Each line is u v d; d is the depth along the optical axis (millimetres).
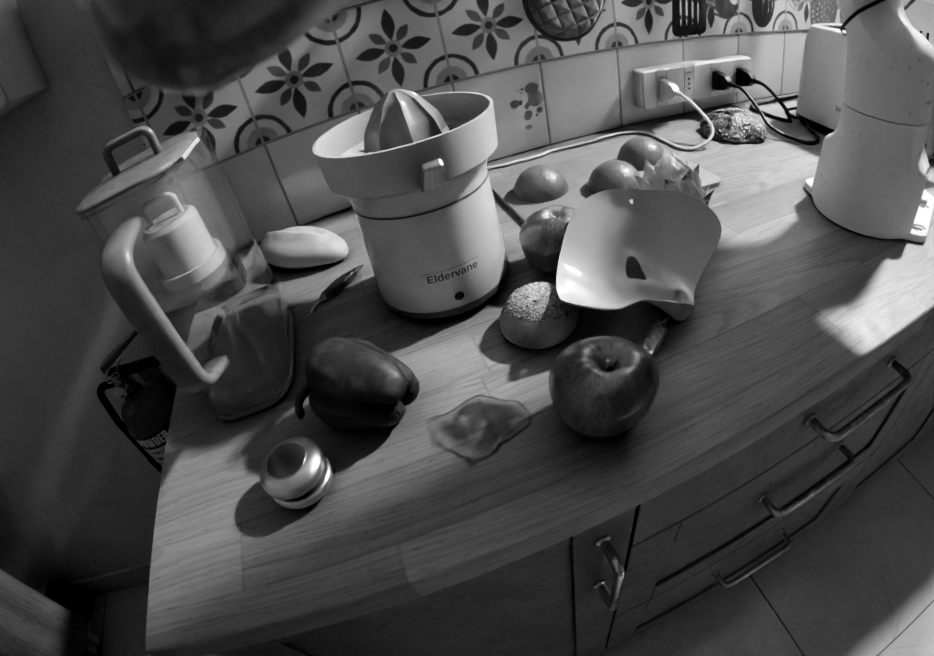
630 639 898
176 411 460
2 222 541
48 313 657
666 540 468
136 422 706
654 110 804
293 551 318
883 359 420
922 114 348
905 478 959
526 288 438
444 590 358
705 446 318
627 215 455
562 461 337
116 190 281
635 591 567
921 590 743
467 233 427
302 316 542
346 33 582
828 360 344
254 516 346
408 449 372
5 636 675
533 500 318
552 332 410
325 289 556
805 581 873
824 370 338
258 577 305
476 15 619
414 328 484
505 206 644
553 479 327
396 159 349
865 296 386
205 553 325
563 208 485
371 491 348
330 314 533
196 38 81
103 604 1126
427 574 291
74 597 1063
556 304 417
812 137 675
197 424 438
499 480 336
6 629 689
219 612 285
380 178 361
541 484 326
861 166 423
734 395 344
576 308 430
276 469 333
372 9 572
